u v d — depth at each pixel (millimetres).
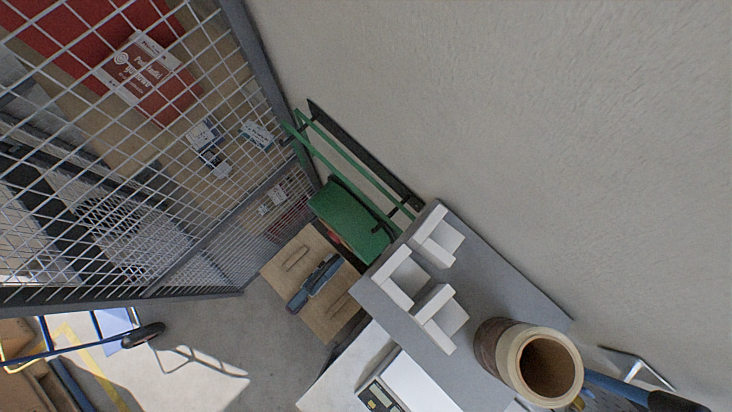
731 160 209
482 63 304
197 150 1233
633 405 628
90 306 956
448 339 496
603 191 309
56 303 840
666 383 485
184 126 796
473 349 566
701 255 279
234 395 2014
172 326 2123
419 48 354
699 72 188
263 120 1320
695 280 305
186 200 2338
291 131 779
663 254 311
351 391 1200
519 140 343
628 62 212
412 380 1120
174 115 790
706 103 196
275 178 1283
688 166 232
